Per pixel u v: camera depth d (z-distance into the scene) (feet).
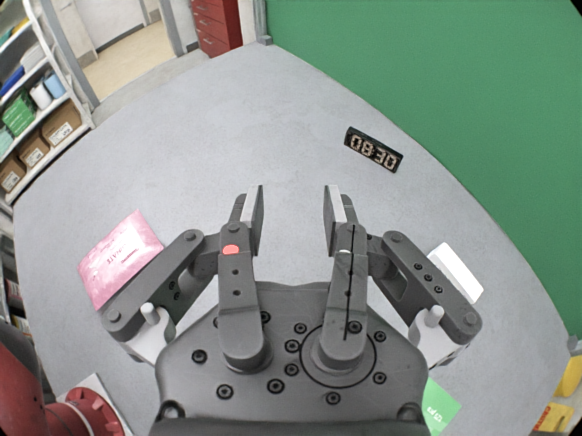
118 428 1.215
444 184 2.172
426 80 1.842
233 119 2.513
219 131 2.446
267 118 2.506
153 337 0.256
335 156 2.294
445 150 2.133
